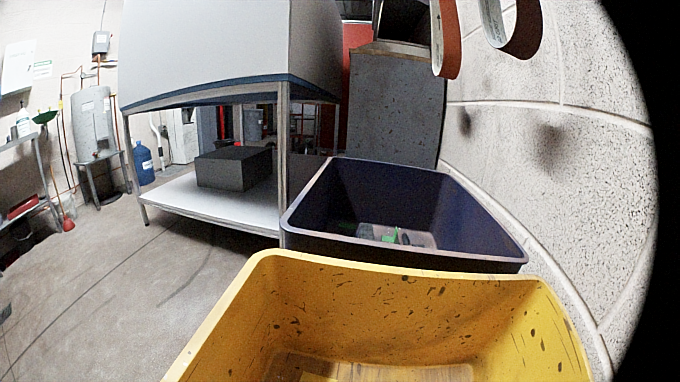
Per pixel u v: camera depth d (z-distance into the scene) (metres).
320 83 0.970
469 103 0.405
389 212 0.599
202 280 0.858
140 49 0.693
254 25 0.540
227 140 2.992
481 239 0.291
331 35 1.088
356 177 0.592
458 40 0.302
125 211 1.410
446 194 0.494
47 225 1.043
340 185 0.617
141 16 0.612
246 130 4.372
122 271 0.819
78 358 0.333
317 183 0.417
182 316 0.666
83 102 1.044
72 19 0.674
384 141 0.681
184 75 0.687
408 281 0.172
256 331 0.201
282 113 0.666
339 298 0.202
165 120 2.522
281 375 0.237
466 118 0.427
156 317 0.633
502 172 0.279
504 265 0.170
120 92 0.839
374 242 0.217
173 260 0.958
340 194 0.628
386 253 0.217
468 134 0.422
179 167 2.602
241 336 0.165
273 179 1.418
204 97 0.719
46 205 1.041
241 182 1.167
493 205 0.306
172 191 1.212
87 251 0.891
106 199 1.618
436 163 0.668
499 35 0.150
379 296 0.188
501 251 0.223
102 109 1.234
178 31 0.611
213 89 0.694
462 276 0.156
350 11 4.048
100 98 1.176
